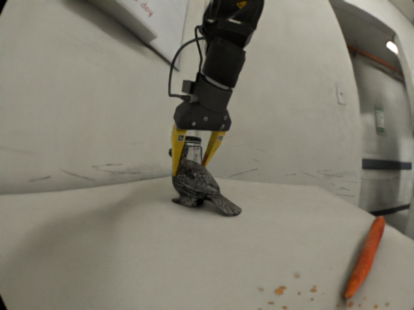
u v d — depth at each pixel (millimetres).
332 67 589
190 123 214
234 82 193
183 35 685
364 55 1179
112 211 196
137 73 449
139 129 490
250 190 454
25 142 101
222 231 189
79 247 87
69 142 234
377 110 1148
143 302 66
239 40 170
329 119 619
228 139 865
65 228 100
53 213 109
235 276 104
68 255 68
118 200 251
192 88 250
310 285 74
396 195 823
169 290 83
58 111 192
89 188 275
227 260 127
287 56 716
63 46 160
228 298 80
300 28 663
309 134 675
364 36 862
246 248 147
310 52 650
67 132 226
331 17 537
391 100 896
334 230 145
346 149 569
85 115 277
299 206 277
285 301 68
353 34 1022
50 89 157
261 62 785
